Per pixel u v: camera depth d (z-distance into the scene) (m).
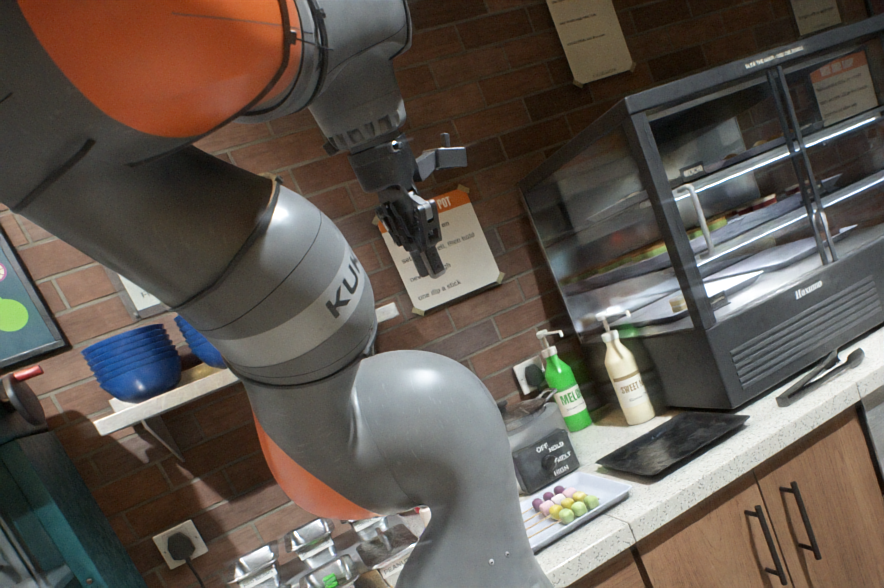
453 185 1.689
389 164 0.732
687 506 1.097
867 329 1.477
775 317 1.363
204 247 0.418
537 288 1.800
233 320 0.447
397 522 1.401
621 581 1.073
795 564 1.232
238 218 0.429
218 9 0.315
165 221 0.406
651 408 1.551
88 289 1.376
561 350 1.838
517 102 1.752
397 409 0.605
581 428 1.712
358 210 1.595
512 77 1.743
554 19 1.758
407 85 1.630
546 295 1.812
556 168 1.499
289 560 1.565
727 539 1.161
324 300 0.469
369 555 1.201
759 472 1.185
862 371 1.286
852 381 1.257
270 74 0.365
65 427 1.370
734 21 2.034
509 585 0.661
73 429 1.376
